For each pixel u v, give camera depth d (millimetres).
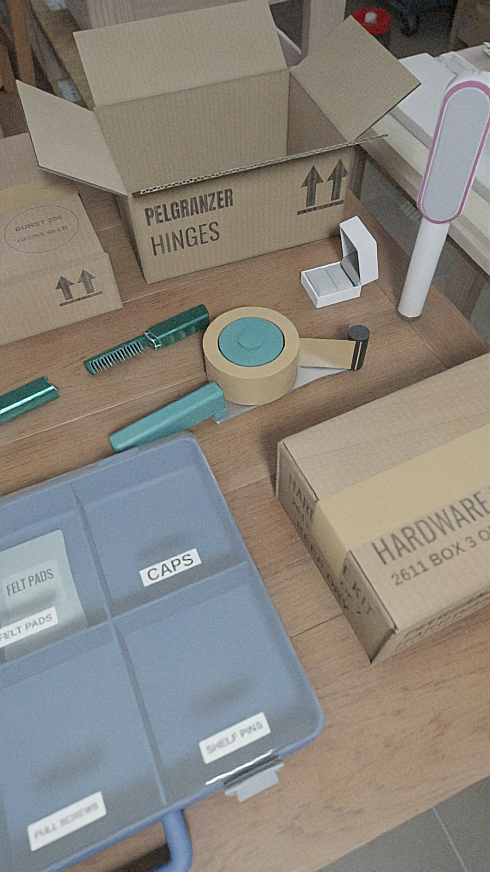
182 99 802
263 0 815
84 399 675
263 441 636
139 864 434
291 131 877
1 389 686
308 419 651
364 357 673
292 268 789
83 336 730
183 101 805
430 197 588
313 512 495
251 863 433
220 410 640
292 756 470
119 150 829
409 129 890
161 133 830
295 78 811
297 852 435
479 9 2513
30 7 2064
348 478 486
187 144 856
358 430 513
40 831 388
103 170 680
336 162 726
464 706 487
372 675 502
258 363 628
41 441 644
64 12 1913
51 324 730
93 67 774
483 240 742
